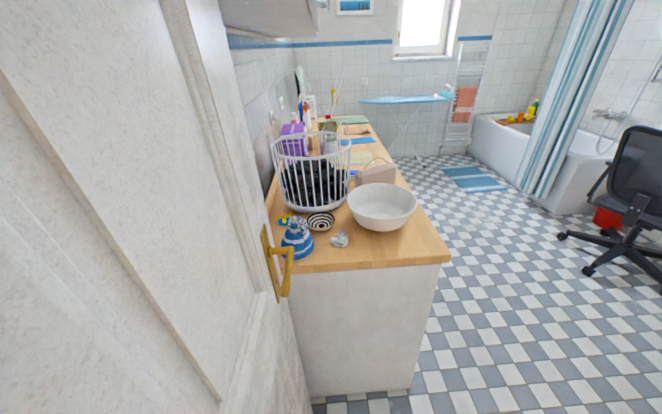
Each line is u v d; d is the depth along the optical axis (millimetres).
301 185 887
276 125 1544
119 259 184
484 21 2974
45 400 121
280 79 1956
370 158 1433
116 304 179
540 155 2333
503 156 3048
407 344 1031
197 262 277
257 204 492
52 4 143
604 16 1717
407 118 3513
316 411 1186
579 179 2225
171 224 237
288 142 1094
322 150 1351
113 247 178
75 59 155
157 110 227
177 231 245
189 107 293
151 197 213
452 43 3077
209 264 304
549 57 3153
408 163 3607
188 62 288
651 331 1452
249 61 1142
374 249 799
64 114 146
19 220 123
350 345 1006
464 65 3204
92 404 143
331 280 796
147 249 204
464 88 3242
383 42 3011
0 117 122
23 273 116
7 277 110
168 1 257
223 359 324
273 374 528
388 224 792
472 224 2356
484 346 1412
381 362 1096
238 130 412
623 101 2405
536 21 3003
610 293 1675
